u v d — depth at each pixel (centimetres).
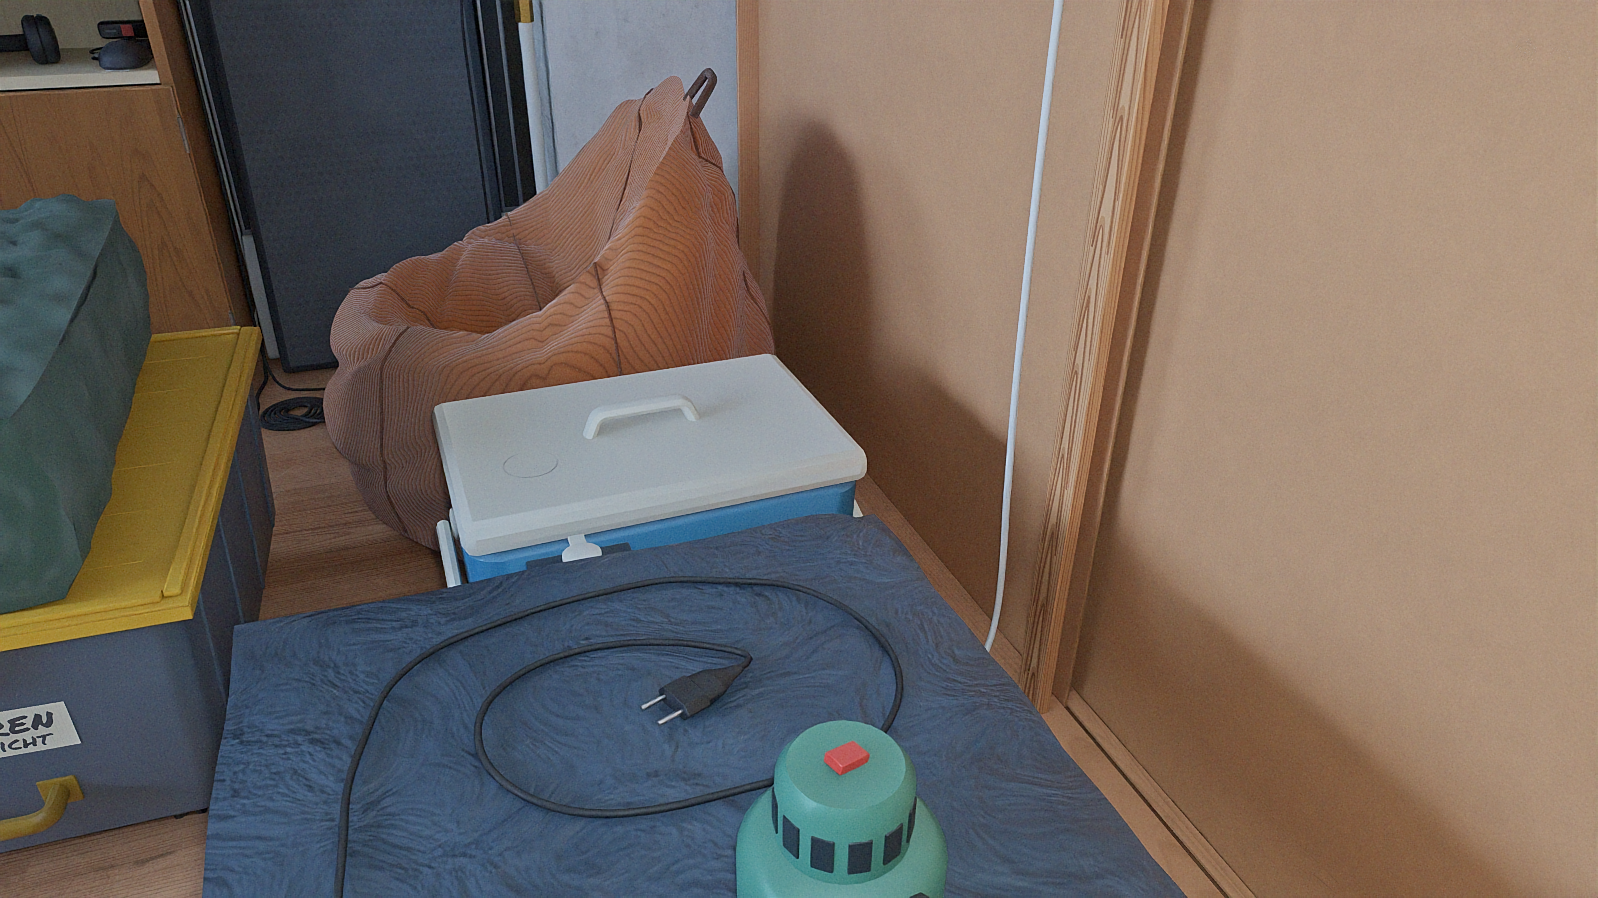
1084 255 97.7
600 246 161.8
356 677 74.6
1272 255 85.5
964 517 138.1
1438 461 74.3
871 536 90.8
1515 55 64.7
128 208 165.4
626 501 97.5
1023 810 64.9
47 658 87.5
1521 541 69.4
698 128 140.2
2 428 78.5
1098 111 98.8
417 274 158.8
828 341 174.0
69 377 89.8
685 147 131.7
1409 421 75.9
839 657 76.9
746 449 105.5
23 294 98.2
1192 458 98.6
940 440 141.1
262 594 129.0
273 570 143.0
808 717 71.5
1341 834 88.6
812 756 54.0
